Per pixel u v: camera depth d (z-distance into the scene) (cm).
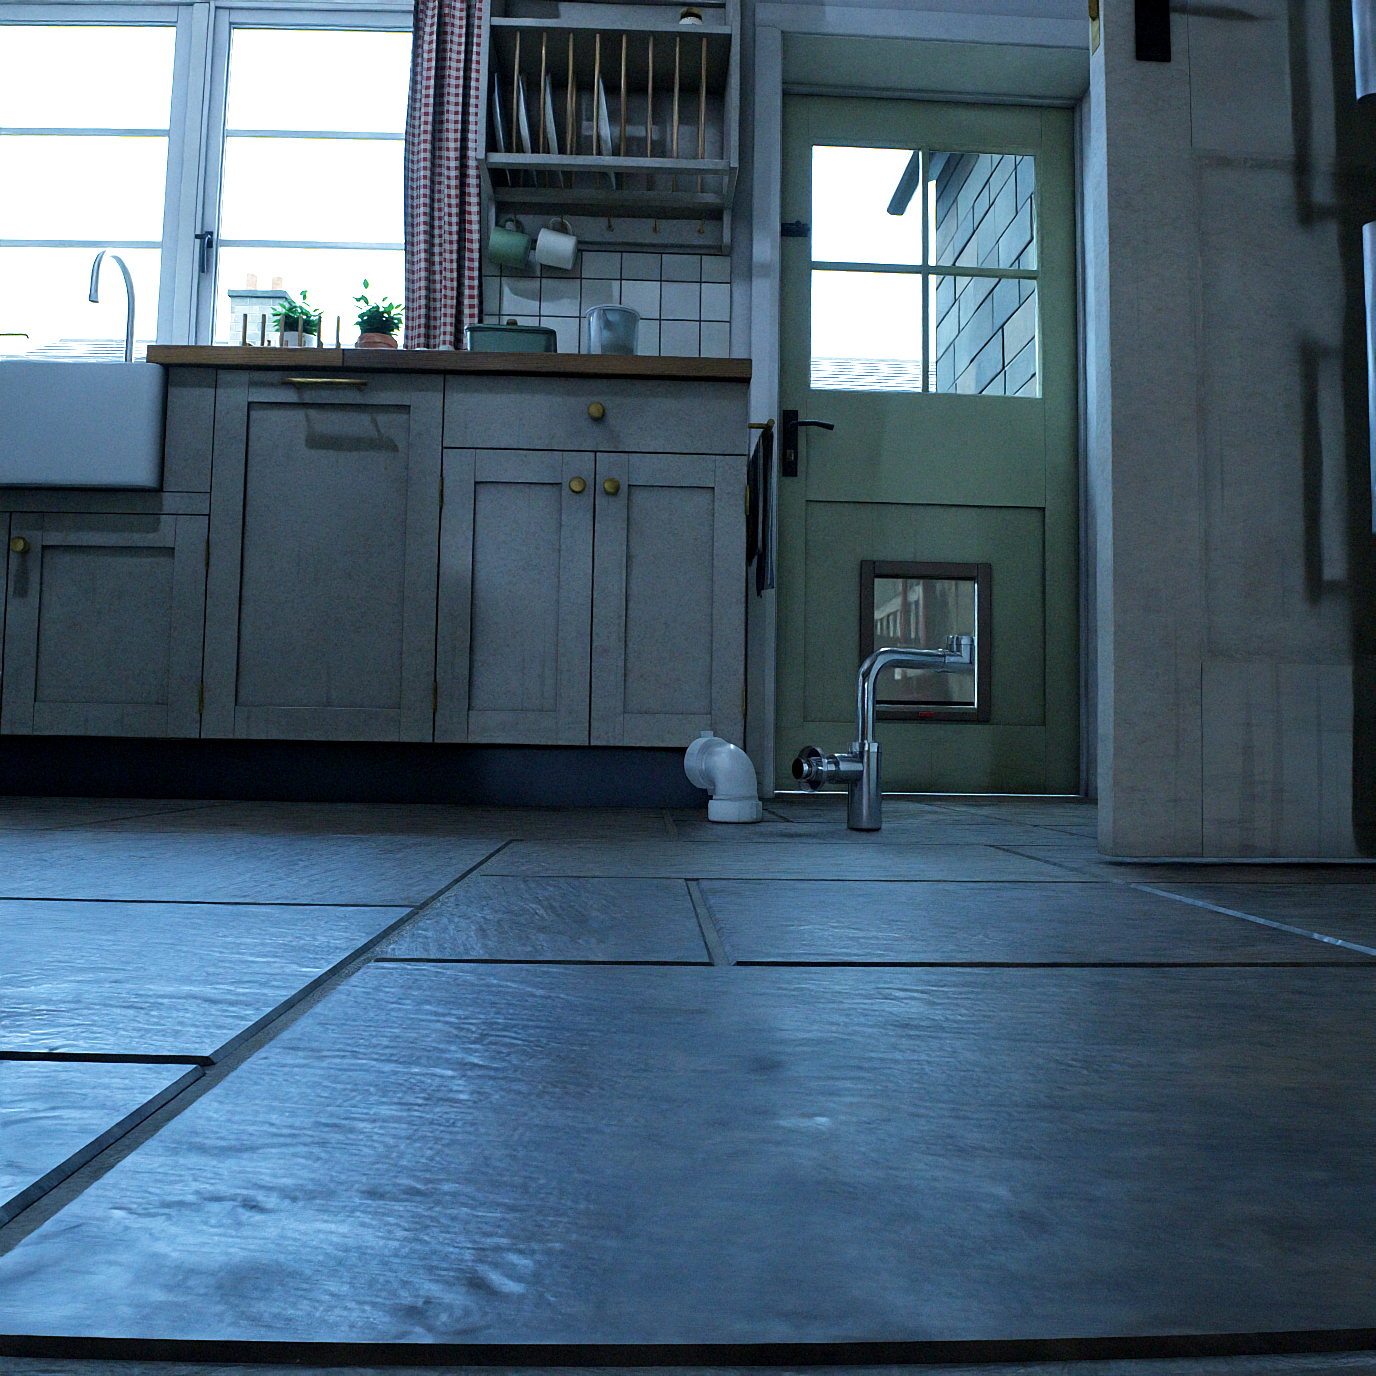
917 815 216.3
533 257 287.0
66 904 80.7
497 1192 30.5
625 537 224.8
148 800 218.4
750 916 82.2
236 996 53.1
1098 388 131.3
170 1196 29.5
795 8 292.0
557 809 216.7
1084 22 295.0
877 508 315.0
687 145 289.7
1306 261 130.2
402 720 221.2
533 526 225.0
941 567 313.4
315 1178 31.1
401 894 90.7
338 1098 38.3
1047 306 319.0
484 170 266.9
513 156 263.0
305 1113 36.6
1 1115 35.3
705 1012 52.1
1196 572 127.1
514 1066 42.7
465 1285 25.1
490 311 285.8
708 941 73.2
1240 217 130.1
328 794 225.8
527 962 64.1
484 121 261.8
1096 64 132.2
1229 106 130.3
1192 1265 26.4
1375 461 107.1
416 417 224.4
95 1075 39.9
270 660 221.6
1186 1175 32.3
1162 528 127.3
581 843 141.7
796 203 317.6
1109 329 128.3
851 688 312.1
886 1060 44.3
